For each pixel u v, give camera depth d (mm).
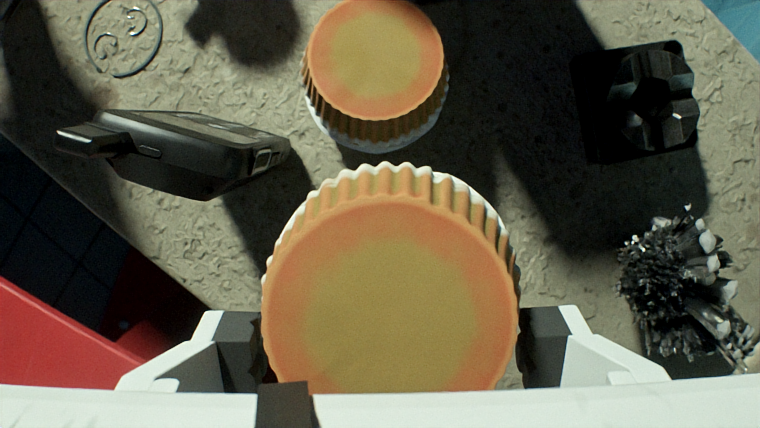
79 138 160
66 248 1174
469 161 304
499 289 129
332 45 242
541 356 145
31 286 1190
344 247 128
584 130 296
